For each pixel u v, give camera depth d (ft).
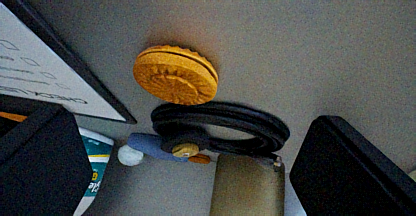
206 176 1.310
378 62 0.261
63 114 0.181
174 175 1.331
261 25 0.238
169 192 1.293
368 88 0.316
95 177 1.064
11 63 0.422
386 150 0.569
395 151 0.564
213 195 0.975
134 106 0.588
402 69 0.265
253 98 0.414
